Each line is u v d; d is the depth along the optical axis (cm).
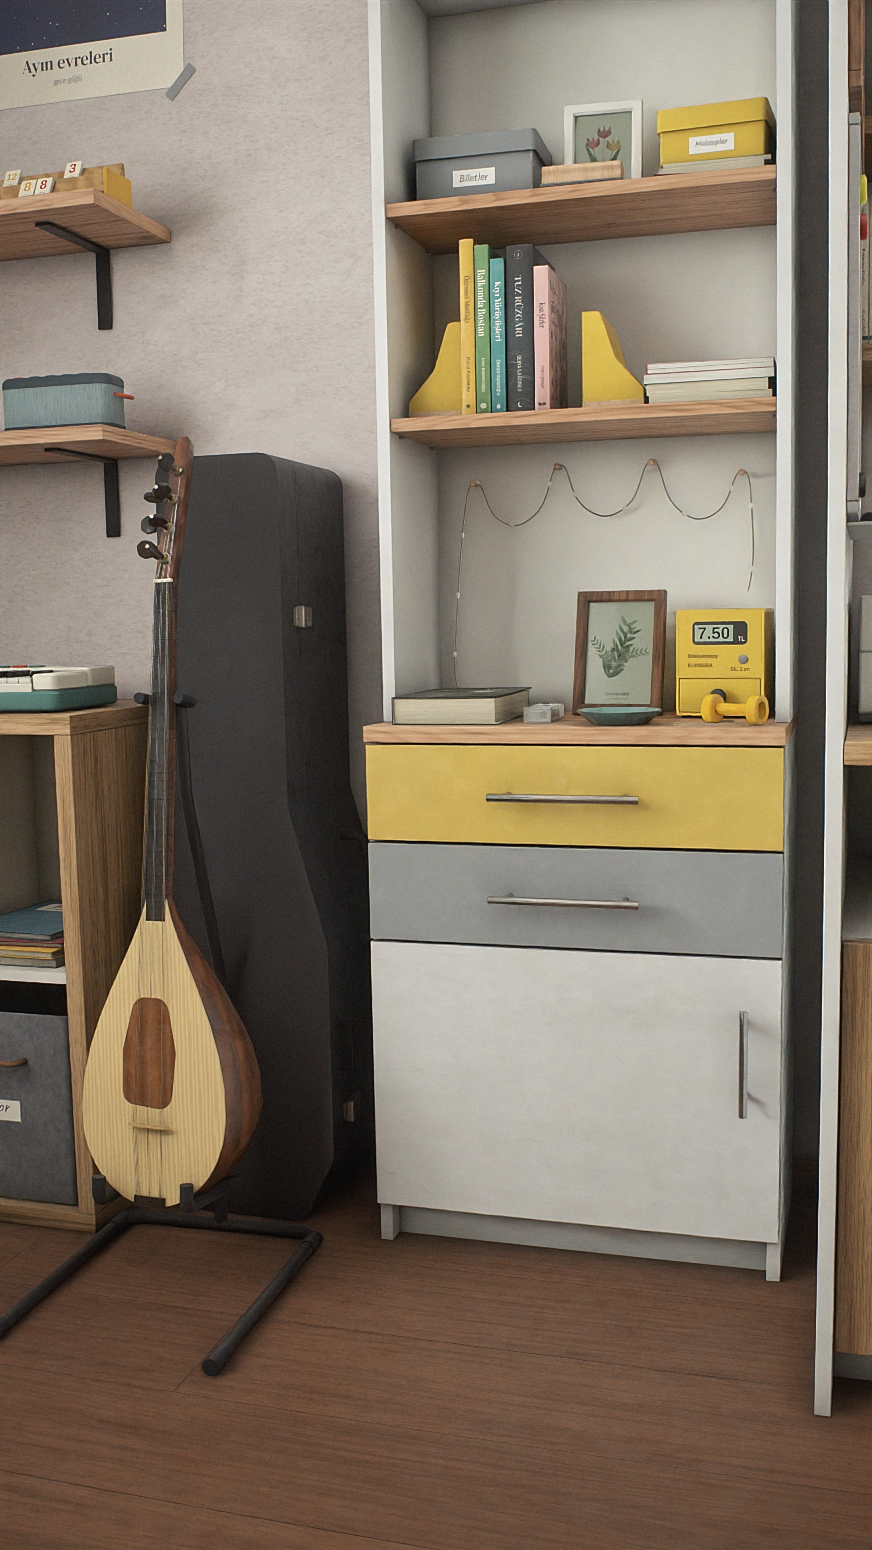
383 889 197.2
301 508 208.3
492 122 211.8
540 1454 151.3
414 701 195.9
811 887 213.4
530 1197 196.2
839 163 141.9
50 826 247.2
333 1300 187.0
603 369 194.7
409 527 207.5
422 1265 196.8
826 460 205.8
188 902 210.4
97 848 207.9
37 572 244.8
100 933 209.1
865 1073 153.7
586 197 187.4
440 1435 155.3
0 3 234.6
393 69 197.5
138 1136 187.4
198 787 207.8
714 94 202.3
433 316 217.2
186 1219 209.7
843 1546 134.7
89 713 205.3
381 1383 166.2
